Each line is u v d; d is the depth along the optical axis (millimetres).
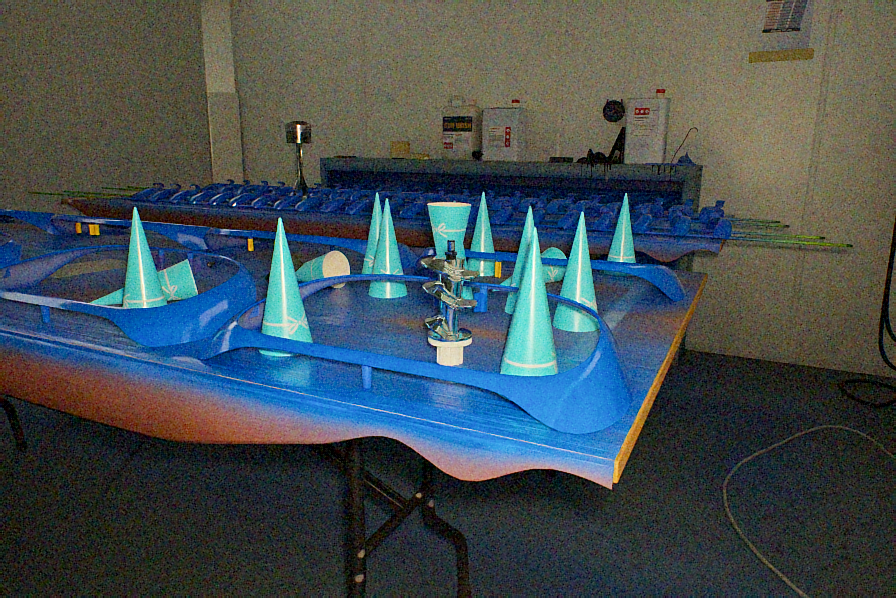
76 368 702
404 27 3519
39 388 745
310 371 627
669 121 3031
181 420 643
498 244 1754
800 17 2723
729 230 1597
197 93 3994
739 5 2812
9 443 2111
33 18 3065
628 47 3044
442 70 3474
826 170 2795
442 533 1248
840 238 2824
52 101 3191
